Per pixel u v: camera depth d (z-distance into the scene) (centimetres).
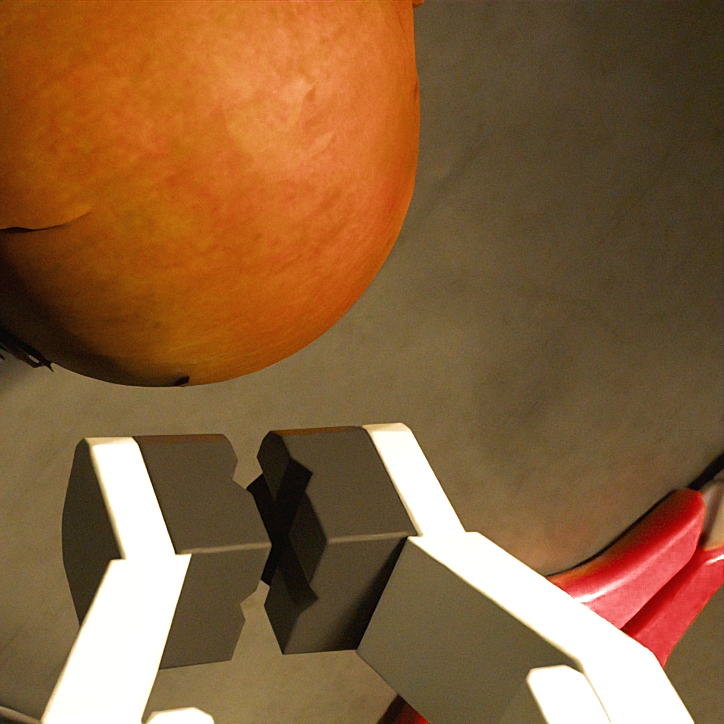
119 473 13.2
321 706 32.3
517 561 13.3
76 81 15.1
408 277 26.4
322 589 13.6
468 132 25.1
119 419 26.0
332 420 27.7
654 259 28.2
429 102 24.5
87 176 15.4
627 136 26.4
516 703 12.3
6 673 28.5
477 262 26.8
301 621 13.9
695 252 28.5
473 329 27.7
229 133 15.3
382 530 13.3
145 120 15.1
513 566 13.2
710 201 27.9
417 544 13.2
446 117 24.8
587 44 25.0
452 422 28.8
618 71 25.5
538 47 24.7
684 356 30.0
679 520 31.6
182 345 17.1
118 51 15.0
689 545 31.8
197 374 18.0
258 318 16.9
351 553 13.3
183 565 12.5
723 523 32.2
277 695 31.6
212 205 15.6
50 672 28.9
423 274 26.5
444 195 25.7
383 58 16.5
